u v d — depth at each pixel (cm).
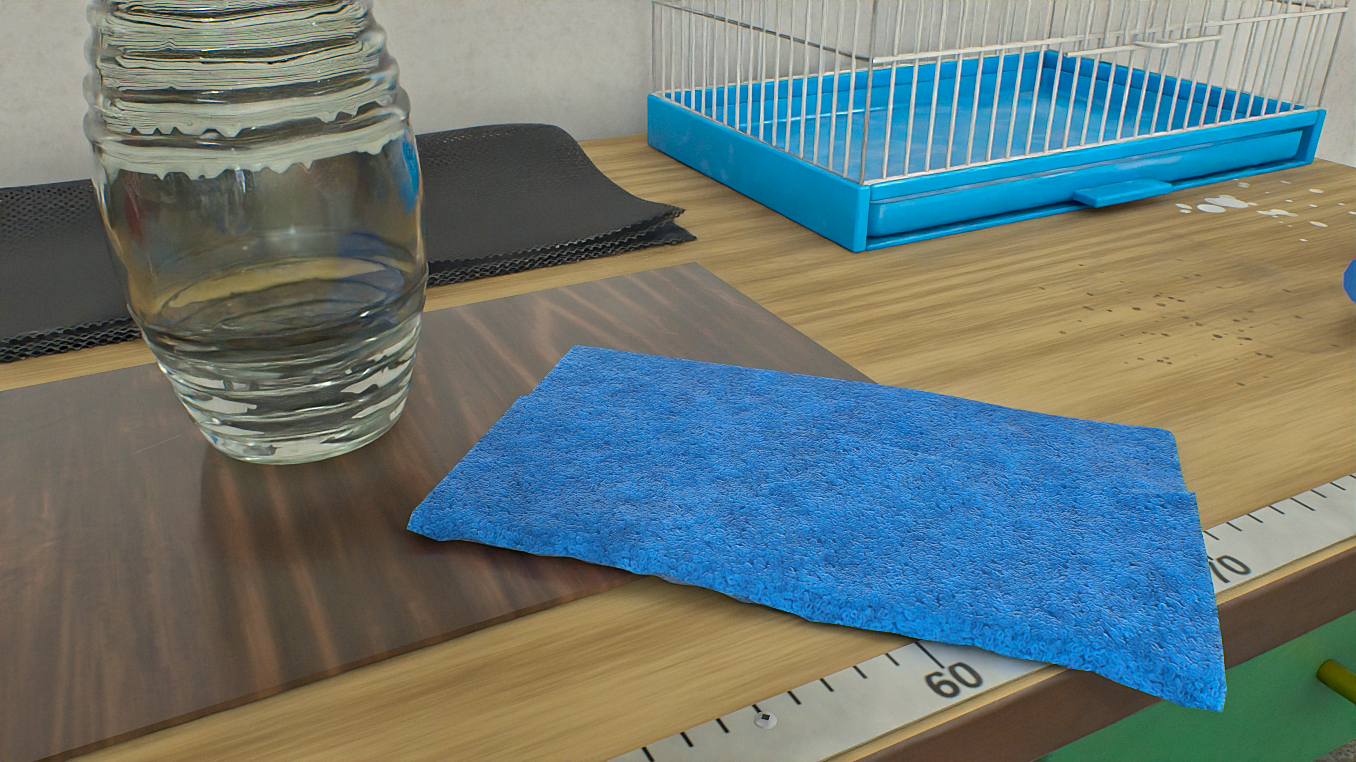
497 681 27.3
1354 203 62.0
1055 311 48.2
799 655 28.1
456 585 30.2
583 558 30.4
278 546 31.9
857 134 73.7
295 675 27.0
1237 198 62.9
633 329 45.7
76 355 44.3
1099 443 36.9
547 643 28.5
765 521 31.8
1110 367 43.1
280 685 26.7
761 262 53.7
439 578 30.5
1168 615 28.3
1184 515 32.1
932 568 30.2
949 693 26.7
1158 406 40.2
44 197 56.9
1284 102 69.5
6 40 59.3
